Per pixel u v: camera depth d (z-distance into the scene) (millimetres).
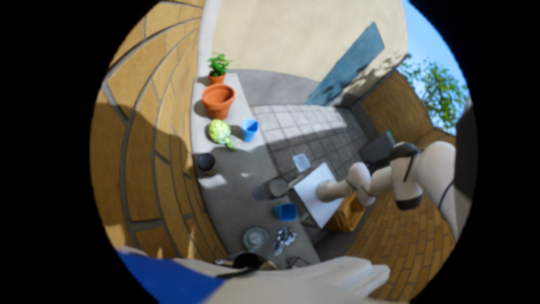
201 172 363
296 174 1341
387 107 2166
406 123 1777
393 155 229
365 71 1525
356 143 2418
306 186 742
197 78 522
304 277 59
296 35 695
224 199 364
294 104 1922
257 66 932
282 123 1599
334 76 1517
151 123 93
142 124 66
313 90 1722
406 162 181
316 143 1727
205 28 318
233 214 354
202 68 638
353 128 2714
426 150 88
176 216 112
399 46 679
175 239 75
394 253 288
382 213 833
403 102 1673
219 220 321
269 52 818
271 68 1028
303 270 75
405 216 507
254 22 457
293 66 1104
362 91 2370
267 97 1471
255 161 484
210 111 396
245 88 1146
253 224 367
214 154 416
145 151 74
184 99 313
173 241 69
